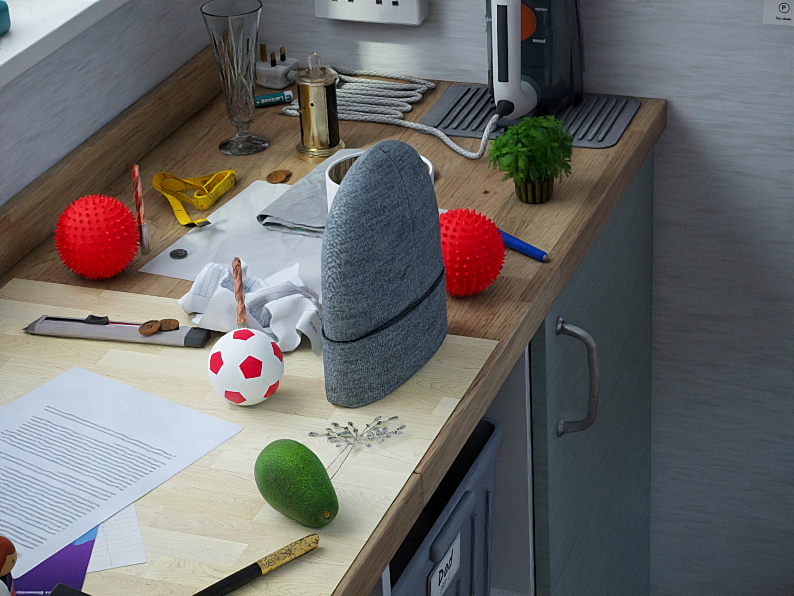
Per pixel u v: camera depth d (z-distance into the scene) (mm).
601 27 2393
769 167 2398
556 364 2104
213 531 1594
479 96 2426
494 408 2100
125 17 2276
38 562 1563
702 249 2481
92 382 1827
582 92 2391
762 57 2338
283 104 2451
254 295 1873
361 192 1703
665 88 2400
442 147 2300
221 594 1505
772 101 2358
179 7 2404
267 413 1761
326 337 1739
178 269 2038
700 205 2454
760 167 2402
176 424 1750
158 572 1545
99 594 1522
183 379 1825
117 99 2281
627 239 2355
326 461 1682
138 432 1740
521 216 2116
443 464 1714
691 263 2495
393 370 1774
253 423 1746
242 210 2164
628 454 2503
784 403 2539
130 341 1893
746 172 2412
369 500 1624
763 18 2314
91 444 1724
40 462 1700
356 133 2353
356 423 1737
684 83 2388
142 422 1755
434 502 2151
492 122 2246
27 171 2109
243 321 1843
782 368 2517
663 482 2659
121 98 2290
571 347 2158
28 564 1561
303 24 2538
